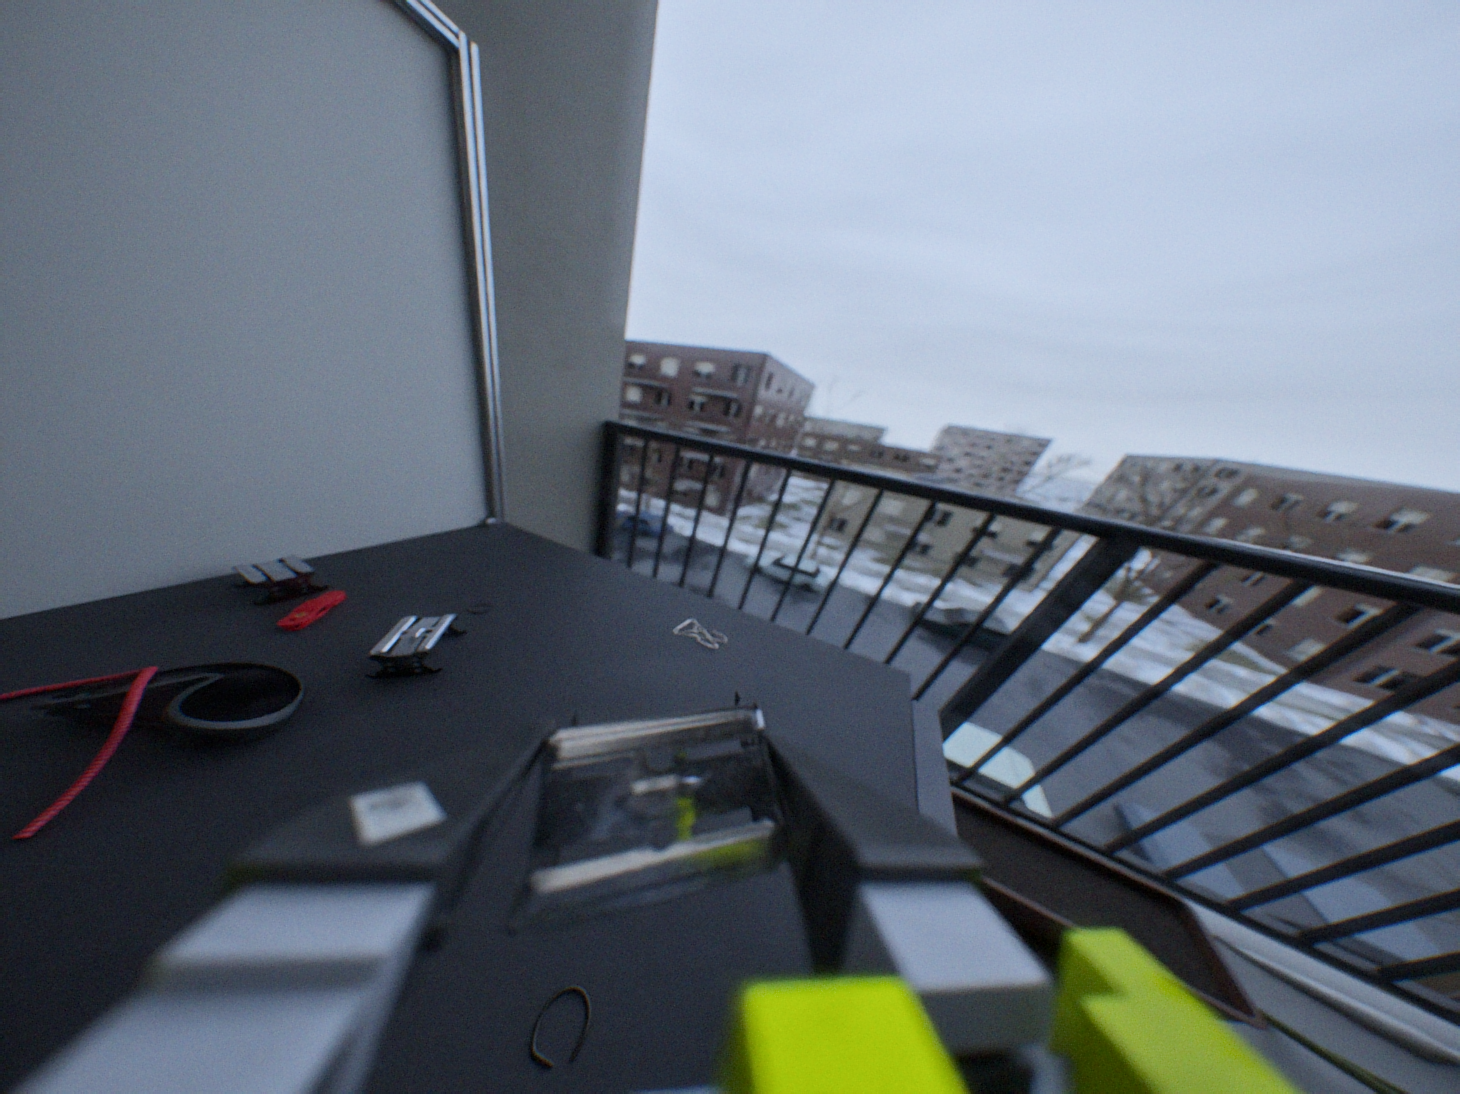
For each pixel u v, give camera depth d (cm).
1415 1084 57.4
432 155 41.3
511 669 34.9
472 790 6.6
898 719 36.9
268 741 25.2
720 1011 17.0
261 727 24.5
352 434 45.8
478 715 29.7
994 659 73.4
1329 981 68.3
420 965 5.4
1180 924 65.5
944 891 6.1
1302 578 49.7
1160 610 59.0
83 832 19.3
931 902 5.9
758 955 19.0
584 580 53.5
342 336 41.3
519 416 73.4
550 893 7.2
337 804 5.8
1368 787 56.2
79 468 31.2
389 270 42.3
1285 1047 59.0
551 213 62.2
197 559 39.2
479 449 60.7
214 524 39.1
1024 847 74.2
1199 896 71.8
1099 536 57.9
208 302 33.1
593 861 7.7
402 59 36.6
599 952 18.2
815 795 8.1
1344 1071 52.5
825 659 44.6
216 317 33.8
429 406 51.7
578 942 18.4
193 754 23.7
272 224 34.2
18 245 25.7
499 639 38.6
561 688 33.7
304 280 37.3
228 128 30.4
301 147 33.8
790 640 47.3
